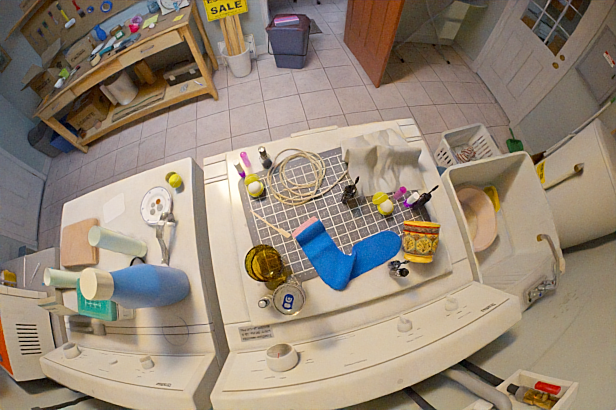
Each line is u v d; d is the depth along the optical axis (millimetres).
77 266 537
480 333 324
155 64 1804
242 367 407
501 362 344
